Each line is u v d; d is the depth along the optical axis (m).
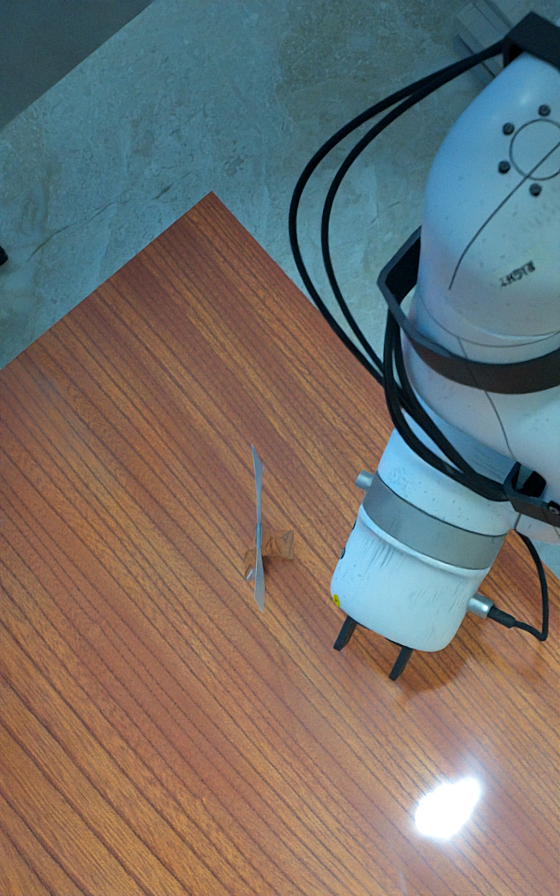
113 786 1.015
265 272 1.041
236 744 1.017
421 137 1.049
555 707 1.018
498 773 1.015
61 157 1.048
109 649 1.022
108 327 1.038
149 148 1.048
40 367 1.036
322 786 1.014
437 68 1.052
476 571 0.846
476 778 1.015
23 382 1.035
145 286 1.040
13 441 1.032
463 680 1.020
